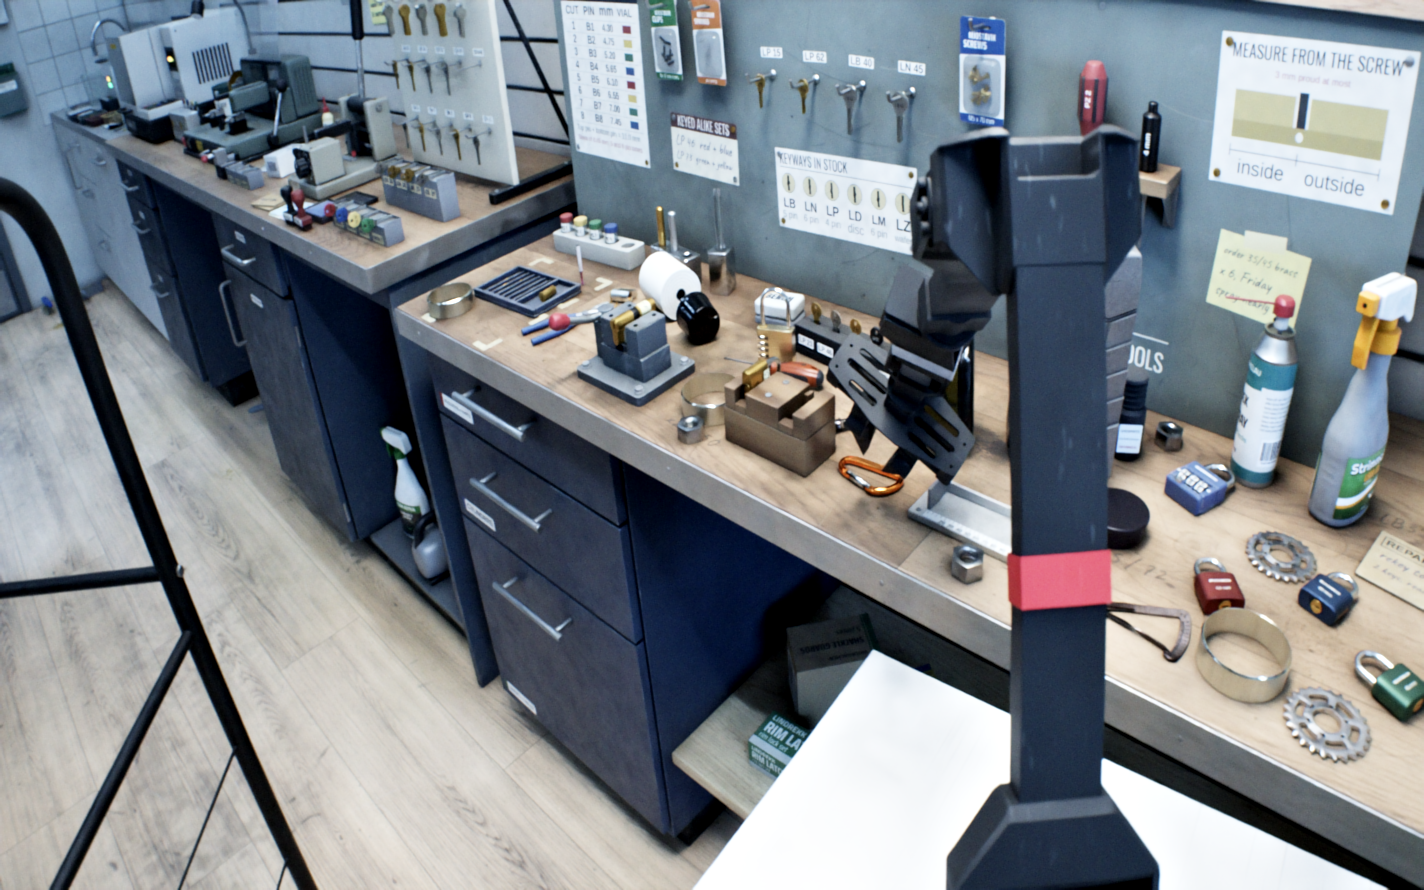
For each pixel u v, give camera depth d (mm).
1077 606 374
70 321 887
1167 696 685
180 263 2961
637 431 1091
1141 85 902
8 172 4243
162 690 993
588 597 1408
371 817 1724
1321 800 600
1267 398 845
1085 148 376
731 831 1654
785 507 943
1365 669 675
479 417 1463
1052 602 372
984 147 382
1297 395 892
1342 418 791
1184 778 1329
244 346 3221
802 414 959
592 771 1794
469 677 2034
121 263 3930
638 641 1365
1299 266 846
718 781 1434
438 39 1779
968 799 613
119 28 4495
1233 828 562
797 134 1270
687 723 1505
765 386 1015
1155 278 968
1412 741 611
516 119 2089
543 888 1579
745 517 987
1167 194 877
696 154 1428
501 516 1540
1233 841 554
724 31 1295
